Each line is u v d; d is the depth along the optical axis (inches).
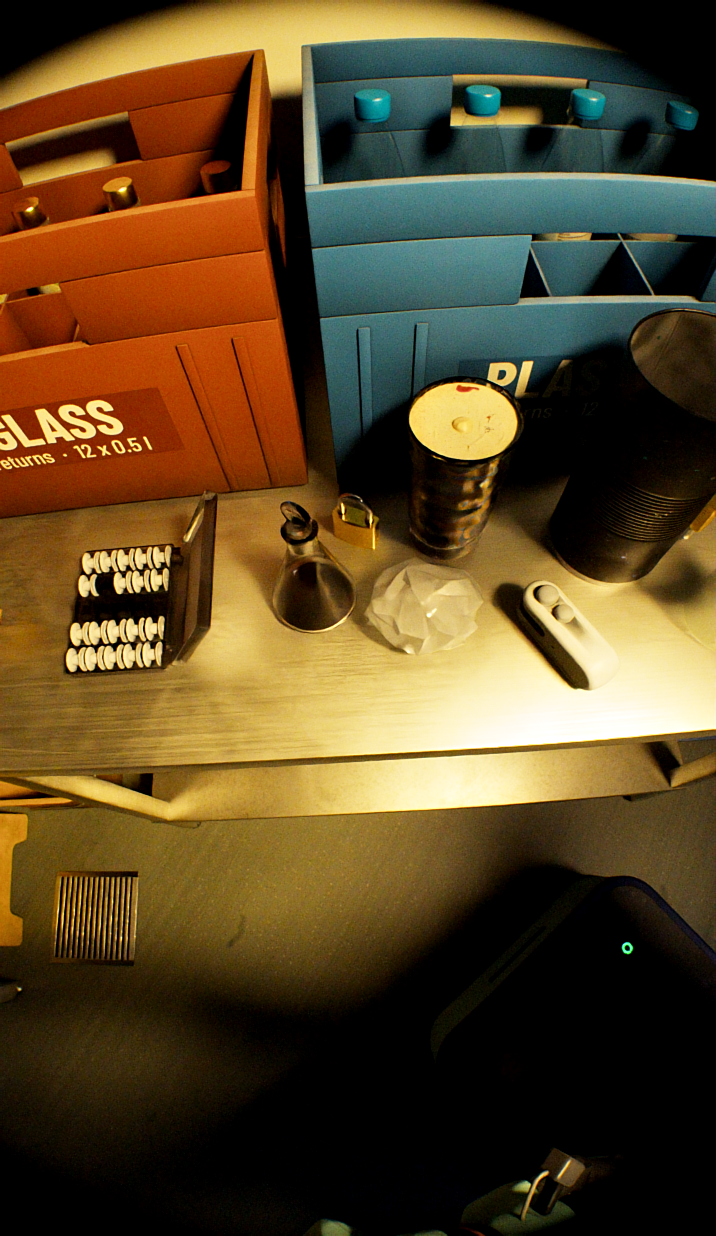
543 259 20.39
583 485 16.07
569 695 17.10
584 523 16.78
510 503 20.20
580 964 34.04
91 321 14.06
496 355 15.69
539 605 16.86
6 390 15.81
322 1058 41.14
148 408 17.02
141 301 13.69
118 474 19.71
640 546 16.17
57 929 46.37
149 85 16.97
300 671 18.08
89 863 48.71
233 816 41.32
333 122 18.69
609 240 19.63
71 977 44.70
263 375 16.21
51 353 14.85
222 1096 40.31
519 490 20.41
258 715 17.57
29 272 12.57
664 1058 31.06
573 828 47.05
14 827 48.85
